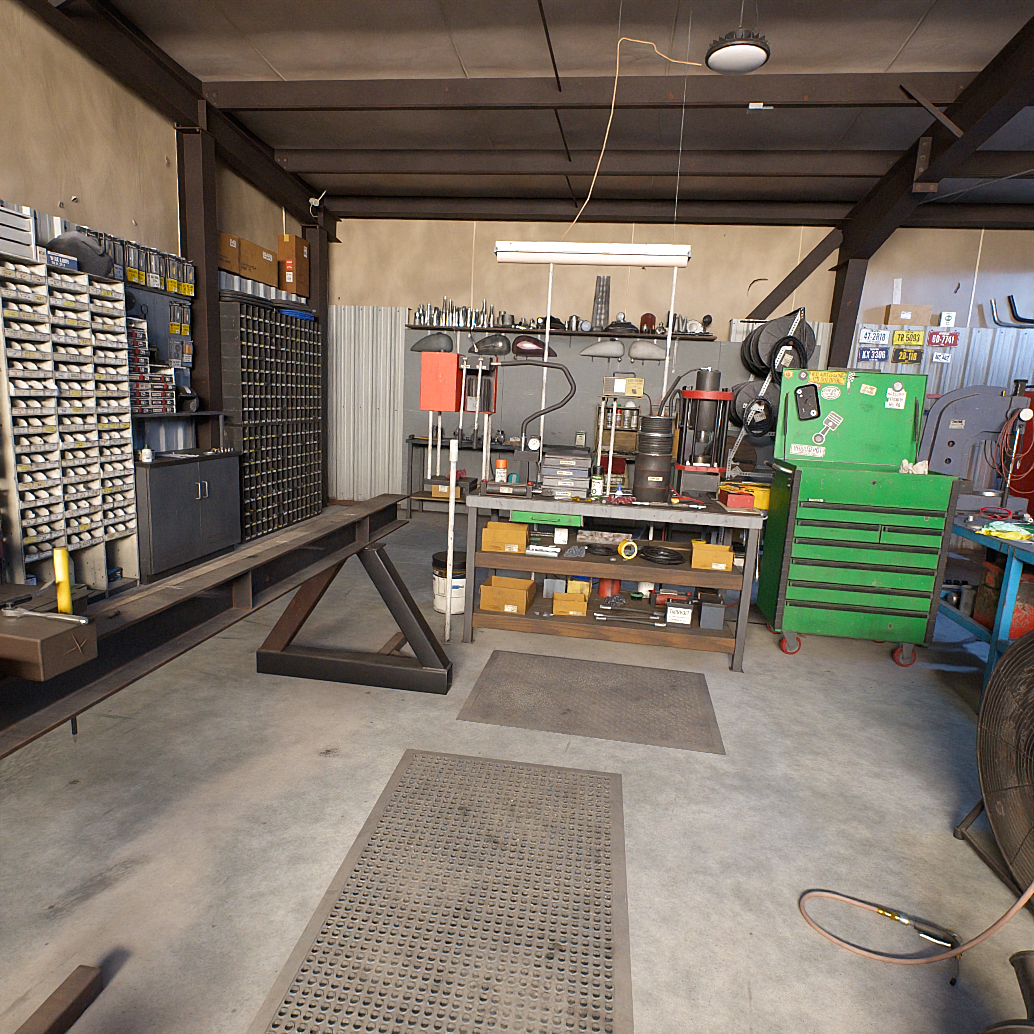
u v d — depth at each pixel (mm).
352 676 3368
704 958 1821
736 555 5024
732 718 3232
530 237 7776
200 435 5896
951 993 1752
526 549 3970
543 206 7547
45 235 4204
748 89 4959
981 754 2284
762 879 2139
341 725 2967
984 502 4229
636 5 4229
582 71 5028
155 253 5047
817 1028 1633
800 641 4096
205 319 5699
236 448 5992
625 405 7639
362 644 3914
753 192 6942
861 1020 1660
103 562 4424
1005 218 6893
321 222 7592
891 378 4245
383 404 8247
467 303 8023
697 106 5001
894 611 3875
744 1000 1699
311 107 5391
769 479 7660
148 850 2122
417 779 2574
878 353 7279
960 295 7219
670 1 4180
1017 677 2251
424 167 6549
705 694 3469
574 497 3823
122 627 1631
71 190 4542
